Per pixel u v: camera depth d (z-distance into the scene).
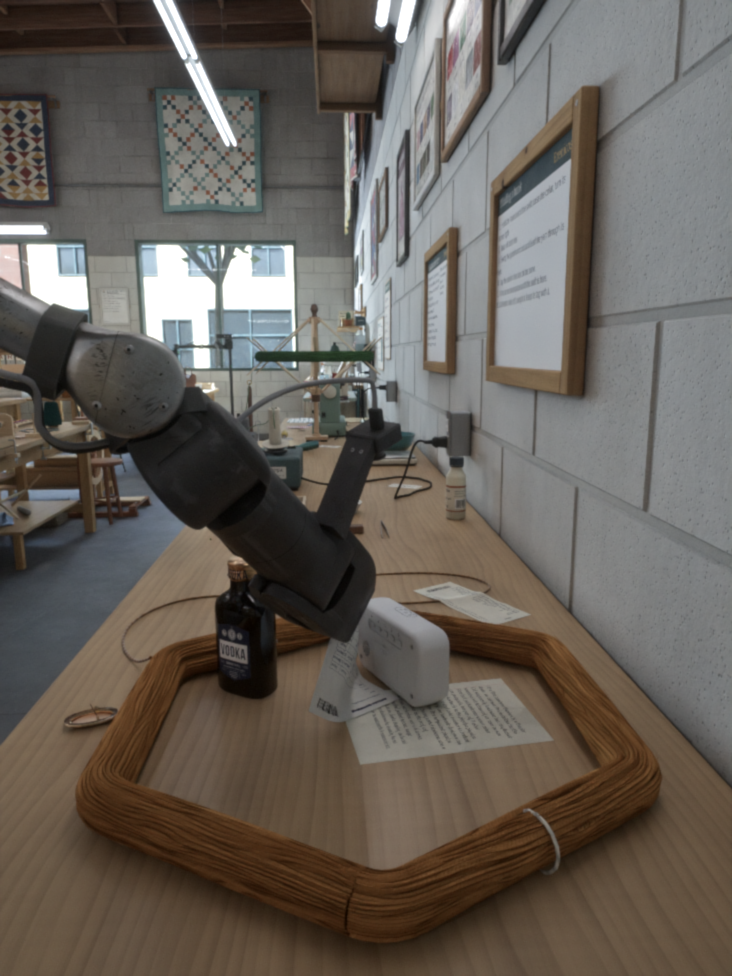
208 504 0.474
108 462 4.847
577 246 0.853
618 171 0.775
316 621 0.585
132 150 8.924
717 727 0.589
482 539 1.319
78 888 0.461
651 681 0.712
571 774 0.583
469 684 0.741
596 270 0.844
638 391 0.732
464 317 1.675
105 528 4.867
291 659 0.804
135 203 9.045
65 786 0.570
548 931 0.425
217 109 7.033
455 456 1.478
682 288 0.638
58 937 0.422
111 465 4.860
